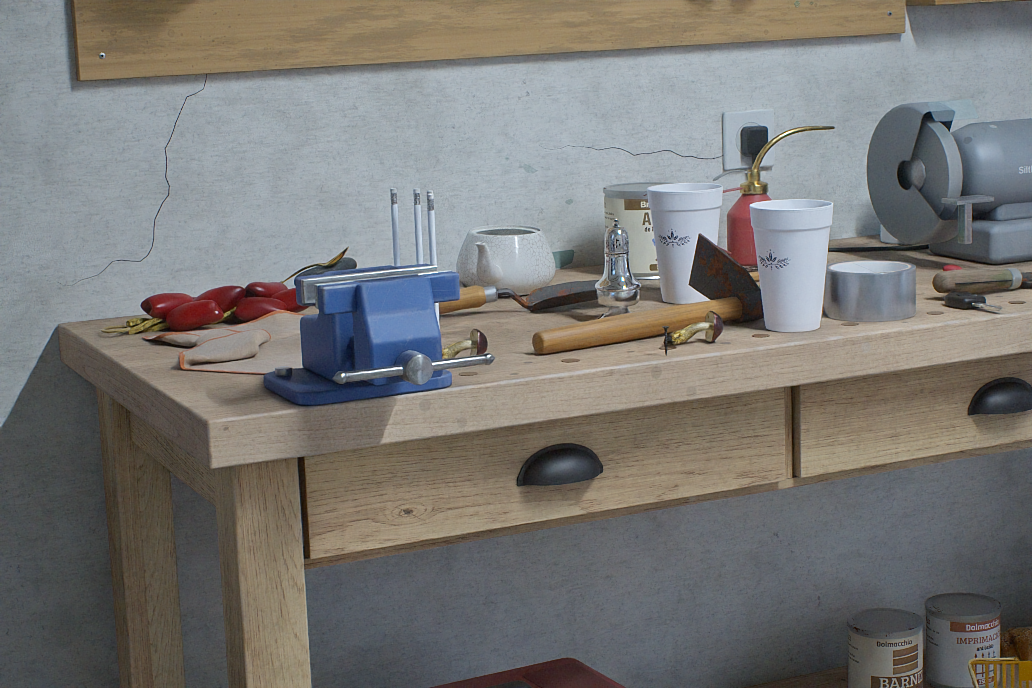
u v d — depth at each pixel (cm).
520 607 284.6
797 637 306.4
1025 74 308.4
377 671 276.5
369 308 189.2
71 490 253.9
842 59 293.6
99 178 249.2
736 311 229.1
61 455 252.6
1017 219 269.6
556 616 287.4
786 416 227.6
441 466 208.3
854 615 290.6
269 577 200.7
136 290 253.4
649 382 211.0
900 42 297.5
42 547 253.5
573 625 288.8
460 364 189.9
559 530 285.4
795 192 293.6
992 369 237.5
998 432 239.4
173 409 201.5
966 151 265.1
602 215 280.5
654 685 296.4
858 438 230.7
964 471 315.3
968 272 241.0
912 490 311.5
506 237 253.6
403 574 275.8
